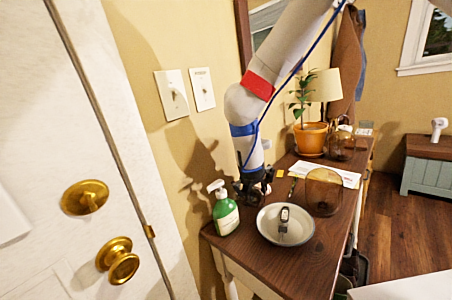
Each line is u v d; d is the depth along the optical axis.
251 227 0.518
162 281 0.465
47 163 0.282
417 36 1.528
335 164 0.766
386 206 1.516
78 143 0.306
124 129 0.343
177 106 0.432
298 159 0.857
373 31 1.634
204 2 0.464
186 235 0.507
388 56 1.628
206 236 0.513
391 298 0.341
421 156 1.417
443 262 1.093
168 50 0.406
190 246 0.523
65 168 0.298
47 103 0.275
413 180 1.527
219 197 0.474
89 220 0.331
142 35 0.362
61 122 0.288
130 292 0.405
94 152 0.324
